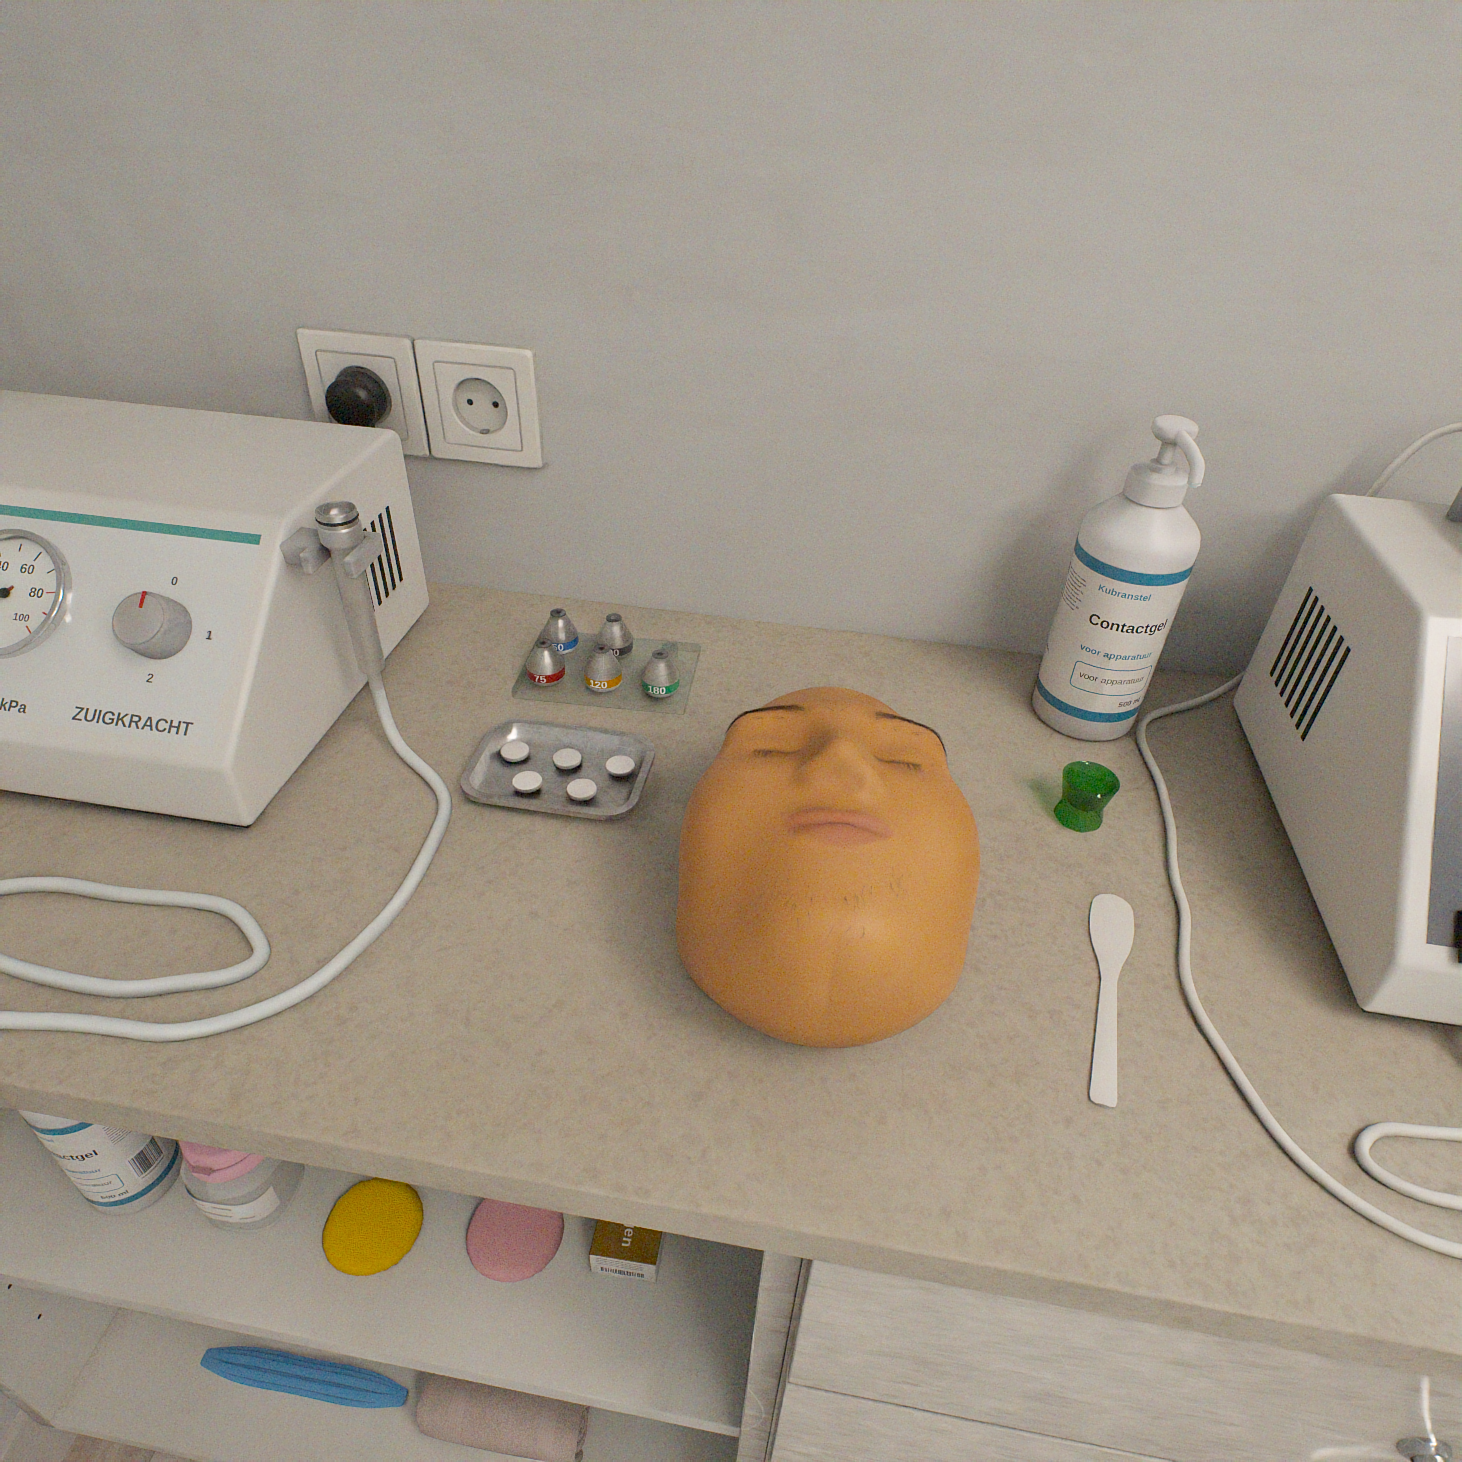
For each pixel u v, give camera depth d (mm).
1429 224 530
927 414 636
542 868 537
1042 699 653
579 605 759
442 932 499
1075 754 635
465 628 727
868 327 610
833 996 386
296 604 552
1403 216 529
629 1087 434
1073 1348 424
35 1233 726
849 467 667
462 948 491
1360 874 481
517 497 723
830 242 584
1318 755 537
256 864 531
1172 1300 373
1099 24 501
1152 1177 410
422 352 658
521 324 644
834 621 743
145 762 515
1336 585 542
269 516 534
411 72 565
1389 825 462
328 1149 412
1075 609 603
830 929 373
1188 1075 449
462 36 550
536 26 542
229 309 671
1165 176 536
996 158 544
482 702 655
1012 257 573
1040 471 647
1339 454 609
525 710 650
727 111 551
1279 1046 464
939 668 708
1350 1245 391
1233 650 703
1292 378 587
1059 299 582
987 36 511
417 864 525
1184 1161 416
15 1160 769
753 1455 638
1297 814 552
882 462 661
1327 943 516
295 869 529
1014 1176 408
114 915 500
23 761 531
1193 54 502
